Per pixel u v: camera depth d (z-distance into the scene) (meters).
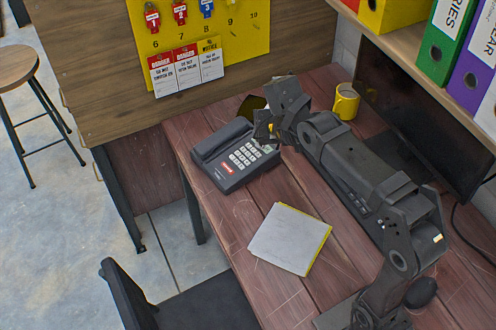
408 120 1.124
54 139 2.403
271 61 1.470
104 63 1.197
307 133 0.763
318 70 1.534
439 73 0.750
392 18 0.849
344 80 1.496
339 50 1.562
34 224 2.052
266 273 1.060
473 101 0.704
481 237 1.094
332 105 1.419
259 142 0.905
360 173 0.660
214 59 1.334
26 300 1.808
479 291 1.003
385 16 0.835
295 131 0.790
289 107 0.779
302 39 1.458
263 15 1.309
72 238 1.997
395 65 1.092
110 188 1.596
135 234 1.868
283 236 1.113
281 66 1.508
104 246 1.966
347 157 0.683
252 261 1.082
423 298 0.971
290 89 0.776
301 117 0.791
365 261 1.069
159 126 1.597
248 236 1.127
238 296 1.292
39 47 2.980
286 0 1.313
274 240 1.107
